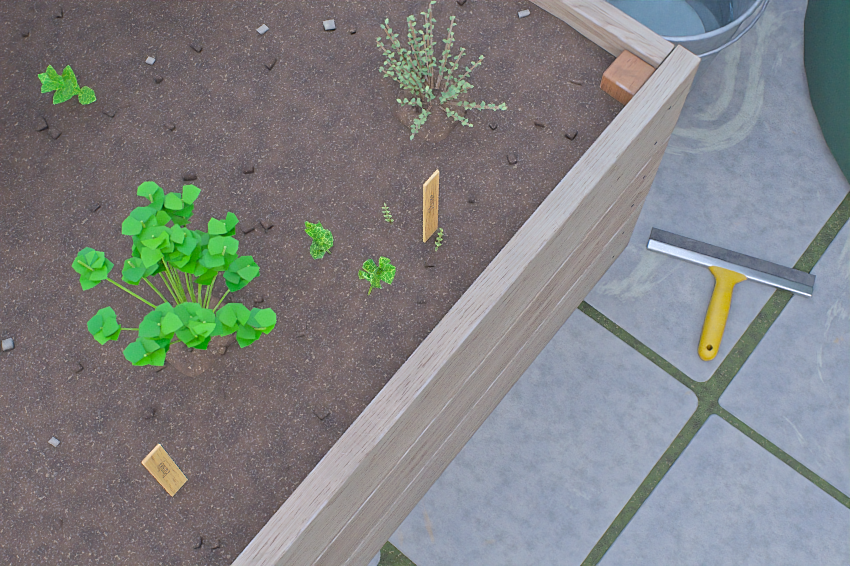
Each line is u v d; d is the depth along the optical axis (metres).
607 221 1.459
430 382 1.164
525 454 1.631
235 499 1.147
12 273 1.240
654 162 1.479
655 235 1.758
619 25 1.322
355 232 1.259
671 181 1.801
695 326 1.708
